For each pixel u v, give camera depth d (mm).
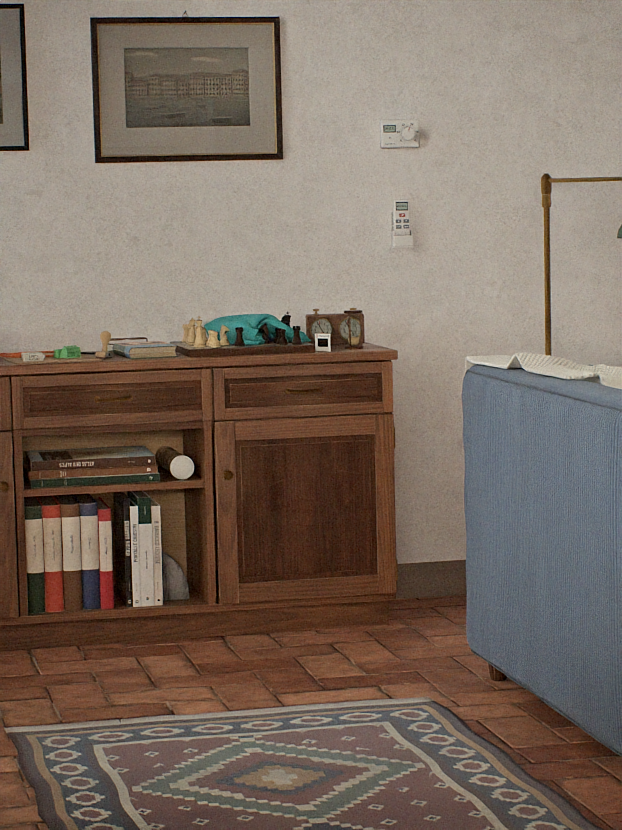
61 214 6266
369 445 6099
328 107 6408
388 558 6139
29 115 6219
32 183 6239
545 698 4900
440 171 6501
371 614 6192
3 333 6262
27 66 6205
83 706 5300
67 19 6217
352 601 6150
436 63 6467
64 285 6287
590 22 6560
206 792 4487
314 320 6303
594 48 6570
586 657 4596
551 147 6570
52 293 6282
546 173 6427
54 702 5350
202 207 6354
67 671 5698
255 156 6354
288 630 6142
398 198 6481
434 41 6459
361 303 6487
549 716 5090
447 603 6512
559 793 4441
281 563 6075
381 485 6114
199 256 6366
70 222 6274
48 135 6236
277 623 6133
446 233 6524
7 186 6224
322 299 6459
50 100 6228
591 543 4523
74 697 5397
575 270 6624
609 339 6669
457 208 6524
